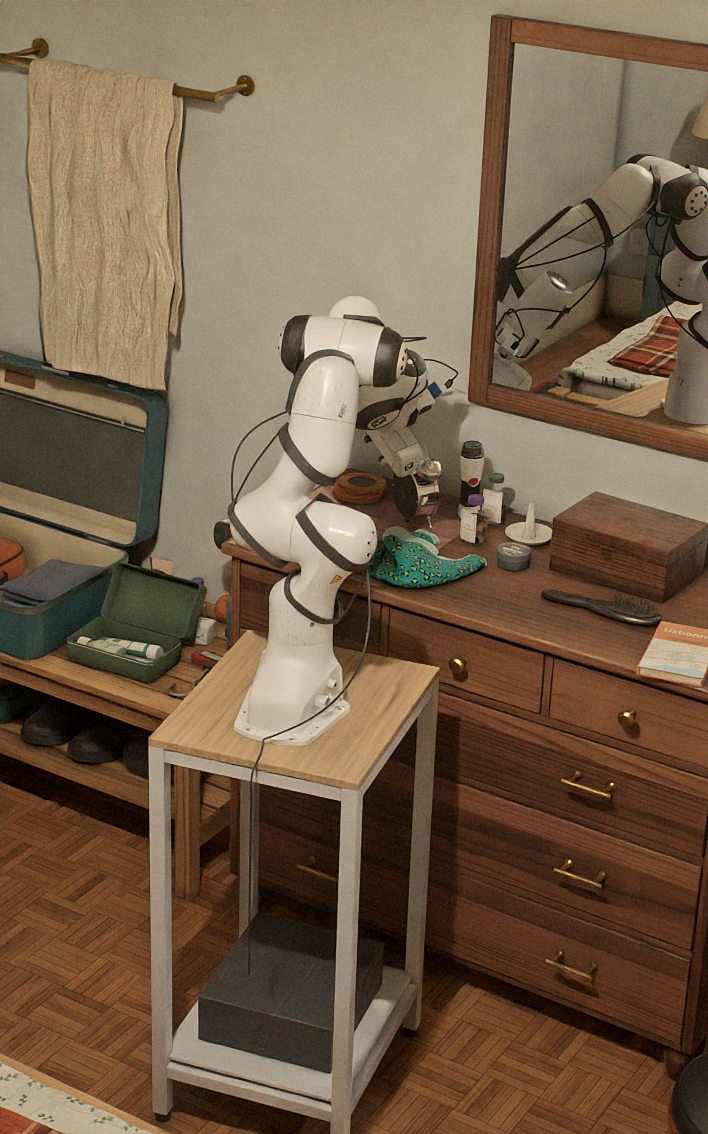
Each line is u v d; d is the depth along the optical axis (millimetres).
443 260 4198
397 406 3931
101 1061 4030
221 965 3906
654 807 3806
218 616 4688
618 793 3838
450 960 4356
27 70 4591
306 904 4520
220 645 4614
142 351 4517
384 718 3609
